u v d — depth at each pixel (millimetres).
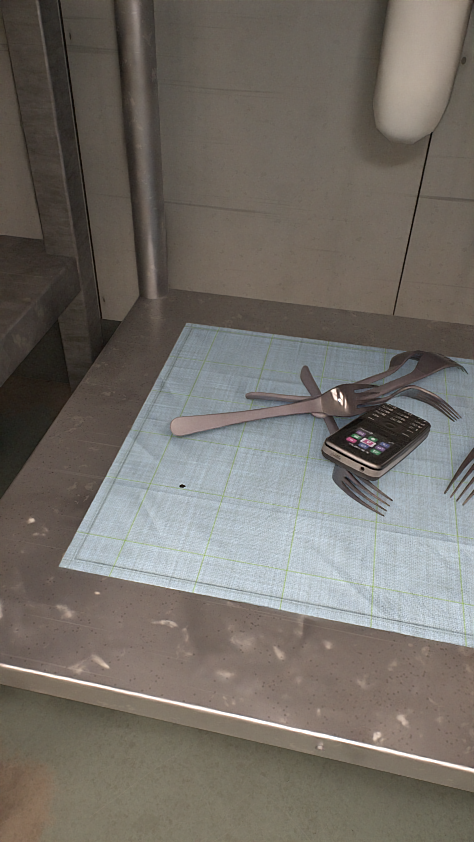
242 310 729
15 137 729
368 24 590
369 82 619
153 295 743
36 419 883
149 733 558
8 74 687
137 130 627
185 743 552
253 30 612
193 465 528
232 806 515
